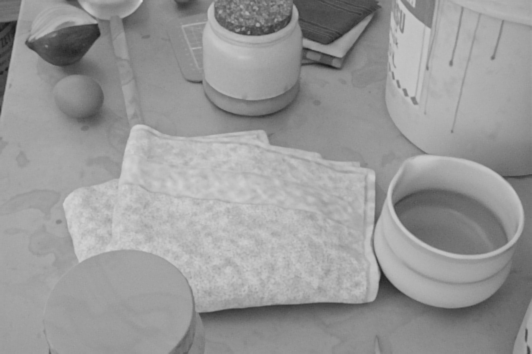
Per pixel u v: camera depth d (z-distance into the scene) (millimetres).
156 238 548
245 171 613
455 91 603
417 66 624
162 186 599
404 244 513
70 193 610
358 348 522
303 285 531
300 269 536
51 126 703
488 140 623
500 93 581
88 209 593
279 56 670
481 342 525
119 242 542
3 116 715
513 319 540
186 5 871
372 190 631
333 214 595
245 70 671
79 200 600
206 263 530
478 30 549
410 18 606
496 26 537
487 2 524
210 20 672
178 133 696
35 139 689
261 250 541
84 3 819
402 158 673
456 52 576
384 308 548
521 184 648
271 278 529
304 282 532
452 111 619
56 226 607
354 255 559
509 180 652
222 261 532
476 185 572
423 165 571
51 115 716
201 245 542
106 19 831
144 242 542
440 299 521
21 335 527
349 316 543
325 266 541
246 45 659
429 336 530
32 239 596
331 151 679
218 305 530
